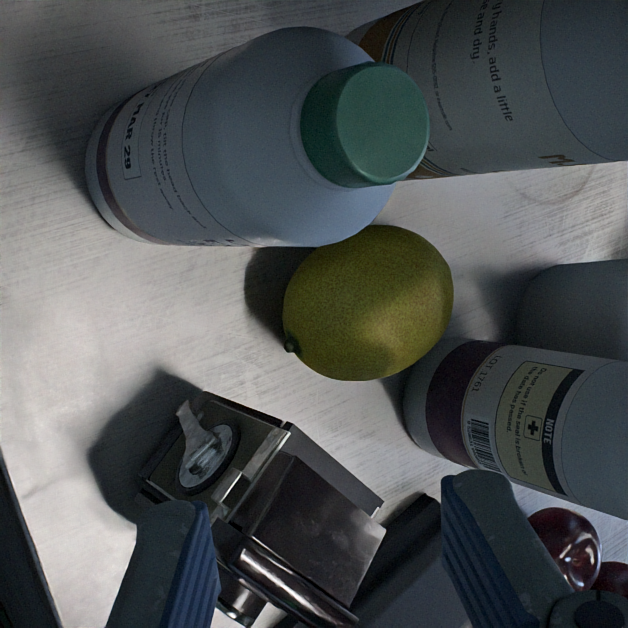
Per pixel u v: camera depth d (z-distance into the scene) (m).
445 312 0.418
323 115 0.237
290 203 0.264
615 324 0.455
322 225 0.272
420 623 0.464
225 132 0.257
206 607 0.159
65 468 0.393
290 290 0.413
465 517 0.155
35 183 0.377
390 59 0.391
